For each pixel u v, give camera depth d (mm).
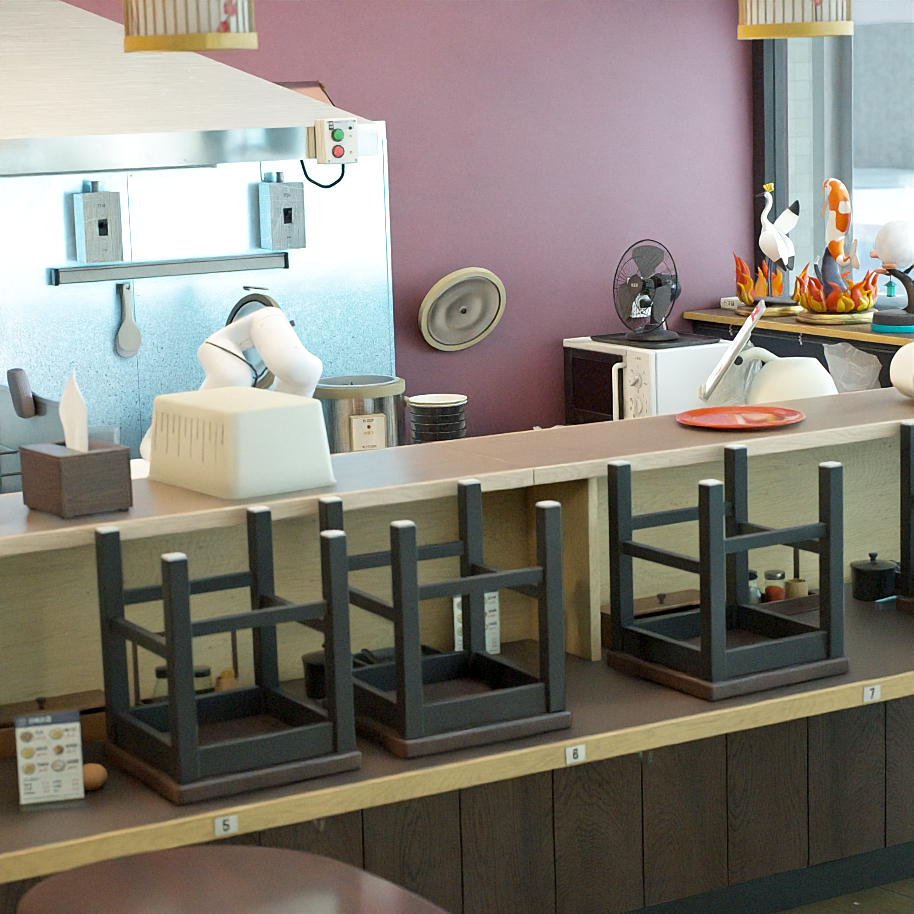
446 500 4402
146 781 3643
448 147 6487
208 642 4186
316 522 4266
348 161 5492
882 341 6152
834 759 4980
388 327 6461
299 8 6200
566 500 4358
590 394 6625
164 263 6059
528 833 4597
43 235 5917
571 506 4345
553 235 6700
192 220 6120
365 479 4125
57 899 3022
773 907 4950
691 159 6913
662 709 3995
